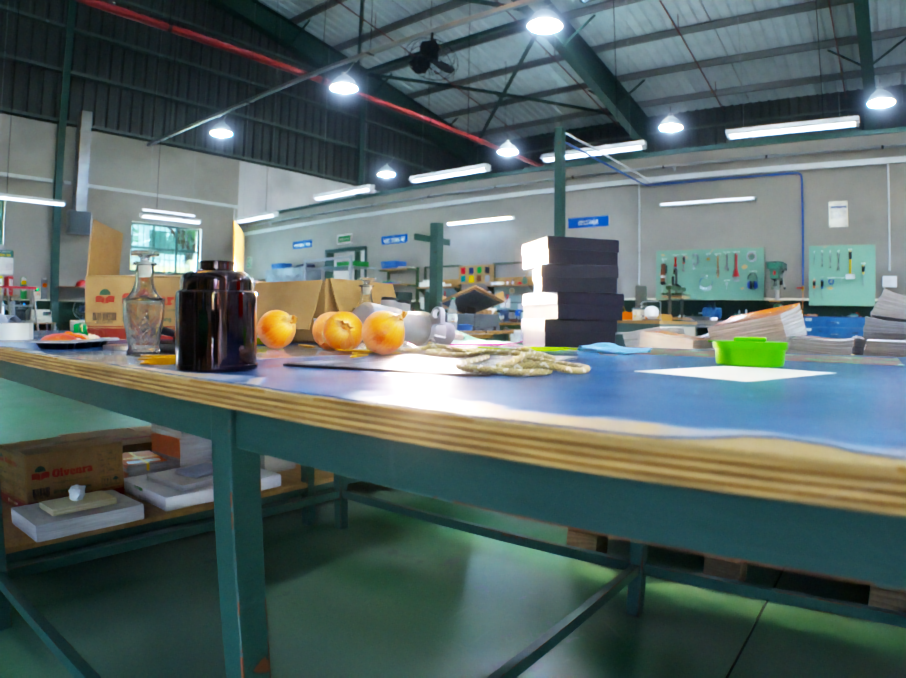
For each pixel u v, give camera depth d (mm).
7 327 1531
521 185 8971
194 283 690
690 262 7472
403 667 1396
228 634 656
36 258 10003
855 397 515
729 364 923
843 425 366
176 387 644
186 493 2011
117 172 11130
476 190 9391
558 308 1543
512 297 9055
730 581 1508
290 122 14553
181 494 1996
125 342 1501
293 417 518
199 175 12590
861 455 282
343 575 1939
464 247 9618
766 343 889
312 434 562
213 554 2051
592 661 1425
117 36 10955
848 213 6362
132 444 2588
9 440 3695
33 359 977
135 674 1275
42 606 1550
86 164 10434
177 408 719
